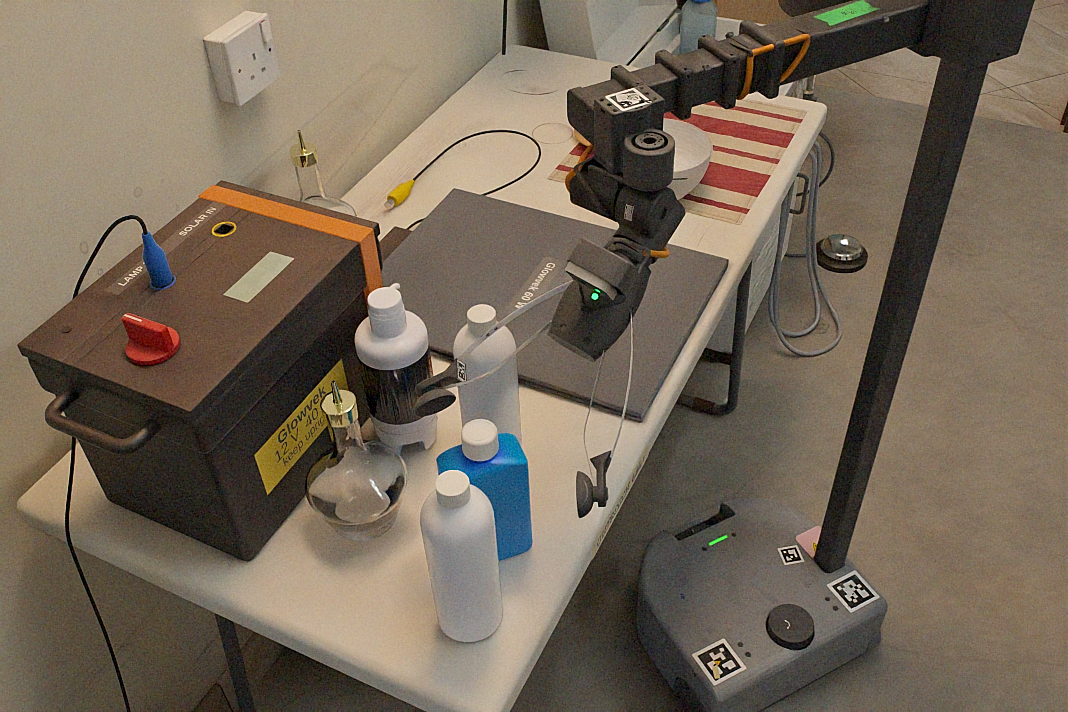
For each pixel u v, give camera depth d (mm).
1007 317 2335
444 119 1671
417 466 1115
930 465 2017
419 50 1645
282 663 1746
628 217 897
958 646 1720
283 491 1041
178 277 998
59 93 1035
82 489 1108
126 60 1103
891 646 1725
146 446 956
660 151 850
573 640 1759
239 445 948
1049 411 2112
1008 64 3231
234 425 923
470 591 889
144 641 1419
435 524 842
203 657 1565
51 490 1108
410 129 1689
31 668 1229
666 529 1927
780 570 1657
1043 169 2780
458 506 837
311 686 1712
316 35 1392
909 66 3242
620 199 897
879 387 1362
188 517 1017
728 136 1596
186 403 866
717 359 2255
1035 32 3392
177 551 1041
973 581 1814
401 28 1579
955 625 1750
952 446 2052
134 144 1148
